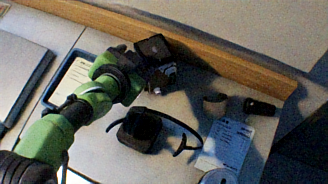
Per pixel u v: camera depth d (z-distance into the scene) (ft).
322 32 1.149
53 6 2.722
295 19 1.169
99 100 1.343
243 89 2.533
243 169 2.232
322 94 2.288
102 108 1.380
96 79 1.527
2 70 2.420
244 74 2.397
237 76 2.469
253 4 1.214
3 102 2.284
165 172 2.221
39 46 2.530
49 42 2.728
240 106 2.464
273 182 4.844
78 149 2.284
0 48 2.527
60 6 2.668
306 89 2.341
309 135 3.954
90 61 2.621
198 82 2.556
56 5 2.681
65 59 2.549
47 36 2.760
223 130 2.360
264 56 2.236
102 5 2.561
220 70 2.504
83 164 2.233
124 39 2.731
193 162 2.257
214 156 2.266
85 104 1.262
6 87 2.346
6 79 2.381
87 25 2.785
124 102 1.675
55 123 0.989
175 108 2.450
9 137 2.304
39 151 0.862
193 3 1.378
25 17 2.876
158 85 2.410
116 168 2.227
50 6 2.745
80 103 1.253
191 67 2.619
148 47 2.159
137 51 2.148
